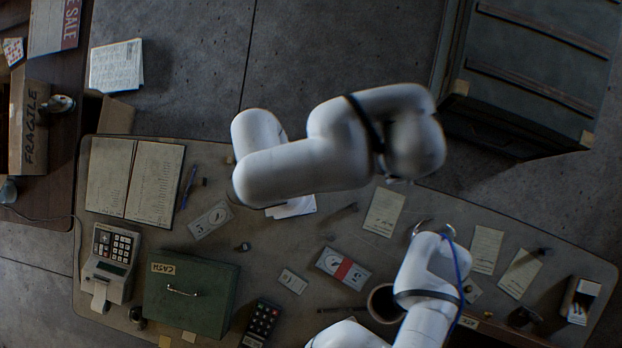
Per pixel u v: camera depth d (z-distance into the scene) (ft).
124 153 3.474
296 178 1.297
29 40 3.342
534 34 1.559
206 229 3.427
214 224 3.365
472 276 2.328
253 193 1.420
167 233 3.663
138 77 5.097
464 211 2.182
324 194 2.749
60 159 3.937
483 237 2.163
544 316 2.054
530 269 2.013
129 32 4.908
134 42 4.834
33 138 3.696
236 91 4.632
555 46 1.493
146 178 3.467
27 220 4.598
